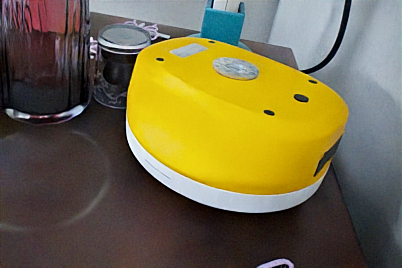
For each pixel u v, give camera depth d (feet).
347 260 0.690
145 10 3.195
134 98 0.825
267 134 0.623
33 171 0.819
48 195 0.762
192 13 3.092
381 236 0.839
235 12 1.301
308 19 1.871
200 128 0.689
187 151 0.690
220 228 0.728
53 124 0.981
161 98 0.759
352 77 1.180
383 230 0.836
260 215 0.768
